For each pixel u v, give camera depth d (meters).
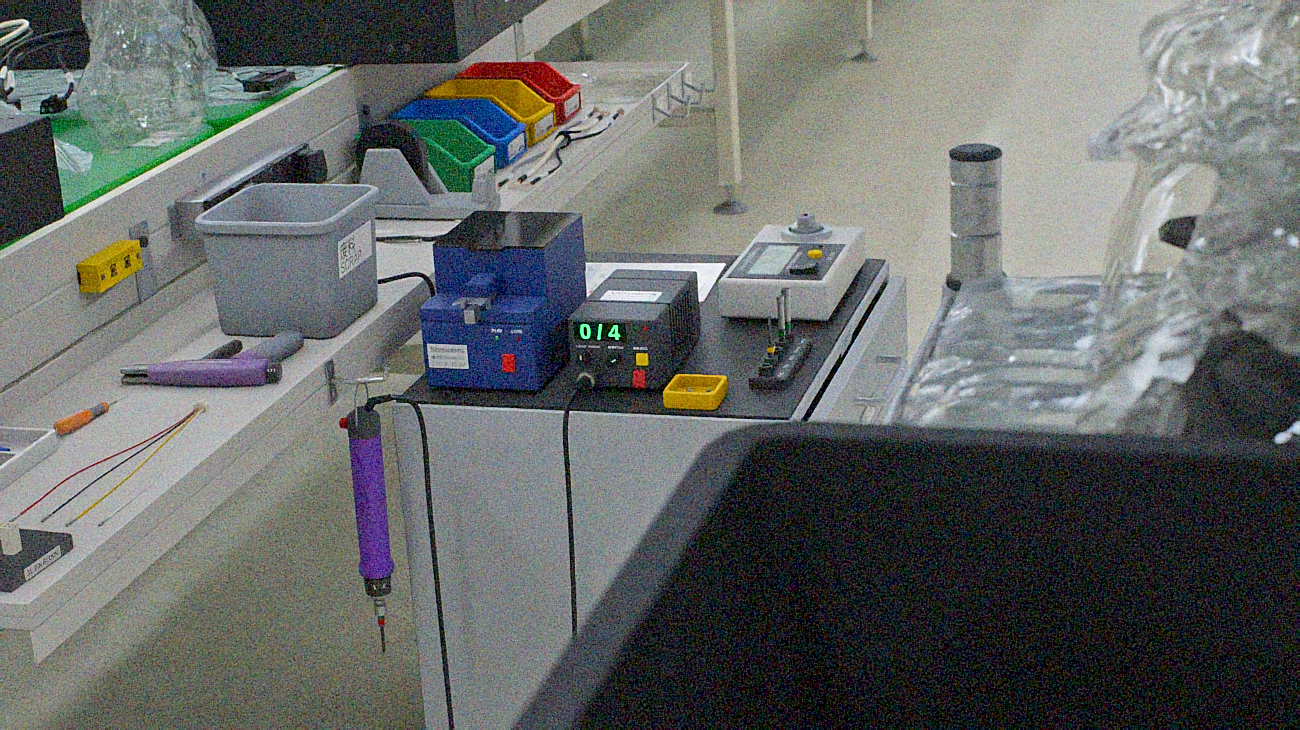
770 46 6.874
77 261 2.249
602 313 2.269
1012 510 0.560
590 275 2.670
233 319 2.324
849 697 0.591
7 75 2.733
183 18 2.901
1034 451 0.553
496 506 2.300
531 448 2.266
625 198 5.243
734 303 2.458
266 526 3.481
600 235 4.953
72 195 2.302
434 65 3.166
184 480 1.929
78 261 2.250
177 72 2.884
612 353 2.256
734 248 4.793
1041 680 0.574
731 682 0.555
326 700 2.911
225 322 2.328
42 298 2.190
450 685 2.392
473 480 2.297
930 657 0.580
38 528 1.865
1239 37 6.605
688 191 5.270
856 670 0.588
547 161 2.979
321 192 2.402
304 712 2.882
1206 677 0.561
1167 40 6.621
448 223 2.710
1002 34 6.846
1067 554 0.560
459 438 2.285
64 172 2.402
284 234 2.259
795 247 2.554
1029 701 0.577
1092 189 5.078
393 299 2.425
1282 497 0.539
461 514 2.315
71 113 2.695
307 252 2.267
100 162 2.437
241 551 3.393
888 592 0.577
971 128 5.704
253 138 2.622
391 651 3.037
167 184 2.424
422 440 2.207
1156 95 5.941
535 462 2.270
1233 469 0.540
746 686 0.571
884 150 5.537
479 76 3.173
